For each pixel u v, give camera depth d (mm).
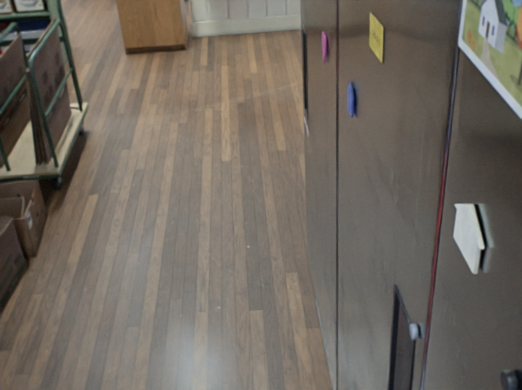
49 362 2634
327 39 1434
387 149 907
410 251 820
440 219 687
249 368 2543
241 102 4733
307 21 1818
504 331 523
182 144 4216
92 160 4099
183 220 3458
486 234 546
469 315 608
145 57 5678
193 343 2677
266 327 2731
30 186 3455
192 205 3580
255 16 6012
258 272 3047
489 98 514
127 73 5370
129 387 2497
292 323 2743
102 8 7104
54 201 3702
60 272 3136
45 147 3622
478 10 516
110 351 2666
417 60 715
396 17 794
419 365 822
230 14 5989
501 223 510
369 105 1012
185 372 2545
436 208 688
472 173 568
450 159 626
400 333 966
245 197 3618
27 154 3795
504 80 476
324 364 2538
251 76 5154
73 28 6534
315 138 1859
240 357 2595
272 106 4641
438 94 648
